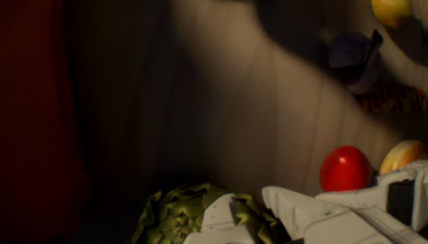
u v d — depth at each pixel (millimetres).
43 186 121
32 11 114
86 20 188
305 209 87
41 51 127
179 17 197
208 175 217
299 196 101
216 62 205
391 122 231
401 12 169
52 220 125
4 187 99
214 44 203
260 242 142
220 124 212
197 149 213
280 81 213
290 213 93
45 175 124
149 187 213
